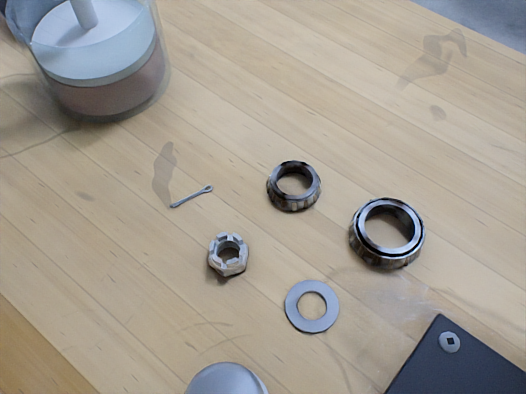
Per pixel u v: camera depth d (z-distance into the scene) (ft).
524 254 1.234
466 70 1.531
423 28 1.625
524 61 1.541
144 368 1.130
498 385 1.058
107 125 1.473
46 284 1.236
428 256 1.239
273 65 1.570
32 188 1.374
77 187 1.371
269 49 1.604
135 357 1.142
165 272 1.240
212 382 0.982
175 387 1.108
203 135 1.445
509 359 1.114
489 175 1.347
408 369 1.079
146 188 1.363
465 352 1.093
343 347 1.137
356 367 1.116
